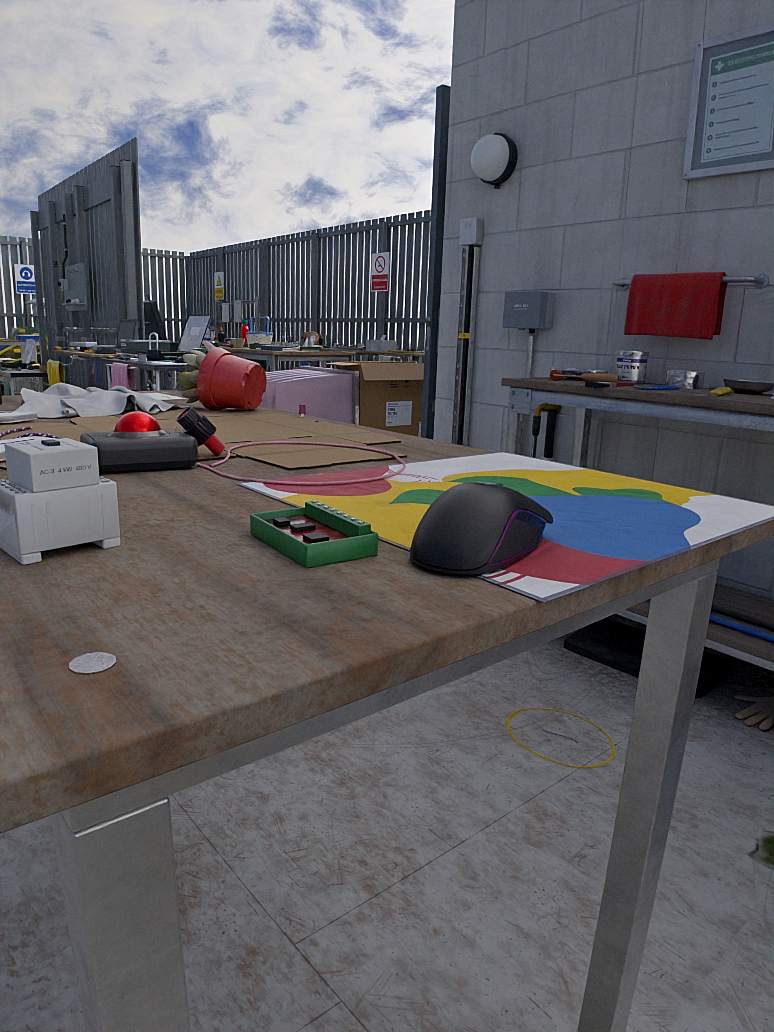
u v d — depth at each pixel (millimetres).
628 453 2336
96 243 5694
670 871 1215
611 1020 701
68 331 6575
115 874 267
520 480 641
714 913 1119
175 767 228
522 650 417
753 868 1222
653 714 614
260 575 367
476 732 1651
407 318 7071
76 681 249
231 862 1207
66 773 203
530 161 2460
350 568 384
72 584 343
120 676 254
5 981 945
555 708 1772
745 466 2034
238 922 1078
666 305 2054
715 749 1602
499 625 328
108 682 249
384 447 810
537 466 717
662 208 2109
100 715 227
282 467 659
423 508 521
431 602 338
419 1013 935
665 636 594
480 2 2514
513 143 2492
